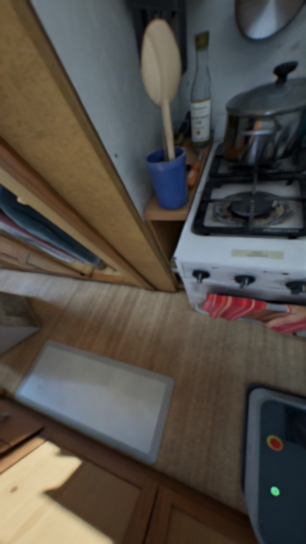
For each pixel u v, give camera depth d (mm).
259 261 309
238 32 411
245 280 357
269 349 951
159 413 898
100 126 263
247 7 365
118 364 1071
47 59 183
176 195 390
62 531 505
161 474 781
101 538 507
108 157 301
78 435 911
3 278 1738
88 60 222
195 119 492
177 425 865
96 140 268
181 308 1180
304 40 403
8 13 153
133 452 843
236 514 673
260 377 895
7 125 257
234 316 570
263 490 558
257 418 649
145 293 1301
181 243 370
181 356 1025
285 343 950
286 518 521
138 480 708
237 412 843
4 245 959
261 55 437
